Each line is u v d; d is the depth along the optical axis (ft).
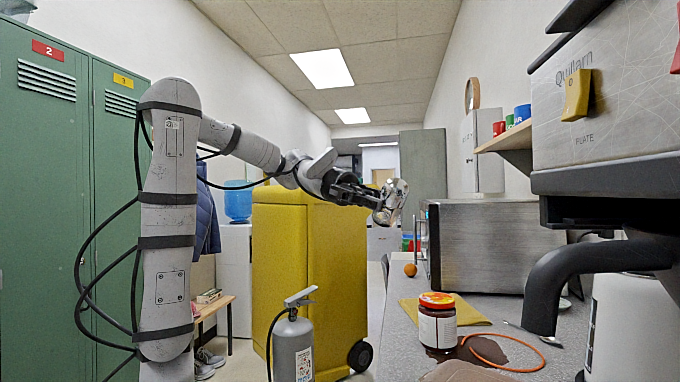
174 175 1.791
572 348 2.059
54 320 3.557
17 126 3.262
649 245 0.471
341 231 6.721
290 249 6.354
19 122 3.280
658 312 1.278
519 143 3.576
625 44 0.459
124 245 4.482
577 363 1.883
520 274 3.014
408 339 2.240
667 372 1.245
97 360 4.042
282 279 6.650
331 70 12.943
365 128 24.107
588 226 0.715
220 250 8.195
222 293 8.757
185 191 1.835
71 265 3.756
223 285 8.752
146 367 1.873
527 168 4.128
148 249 1.753
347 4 8.475
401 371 1.844
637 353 1.312
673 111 0.382
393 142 31.929
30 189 3.361
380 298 11.674
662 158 0.400
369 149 34.815
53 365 3.535
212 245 8.121
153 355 1.718
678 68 0.342
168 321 1.748
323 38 10.297
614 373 1.376
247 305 8.591
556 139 0.668
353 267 6.965
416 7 8.686
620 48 0.469
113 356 4.266
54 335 3.553
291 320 4.849
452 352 2.042
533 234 2.993
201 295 7.486
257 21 9.199
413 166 12.177
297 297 4.904
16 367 3.198
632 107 0.449
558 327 2.373
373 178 35.118
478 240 3.097
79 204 3.870
